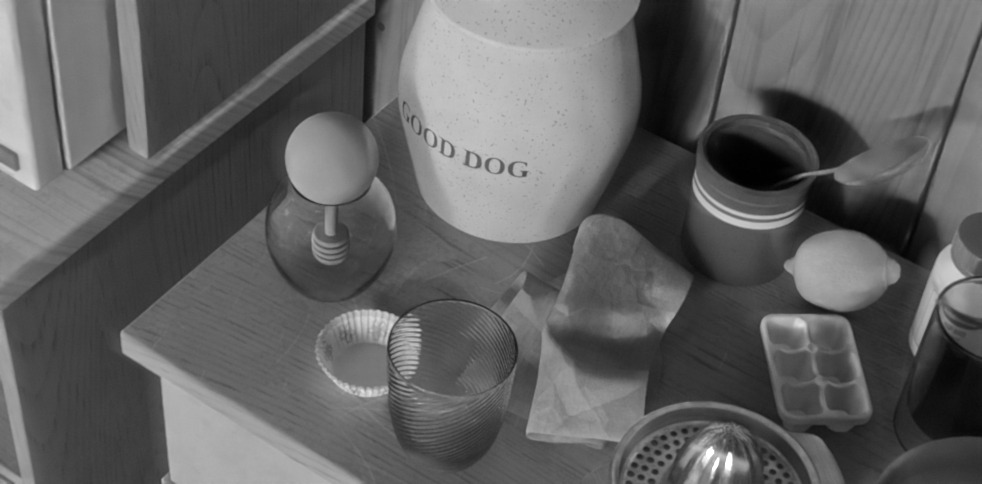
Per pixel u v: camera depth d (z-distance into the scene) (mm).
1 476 1439
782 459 1116
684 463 1060
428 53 1209
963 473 1121
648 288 1226
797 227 1267
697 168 1250
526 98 1182
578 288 1201
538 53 1164
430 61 1208
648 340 1218
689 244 1286
